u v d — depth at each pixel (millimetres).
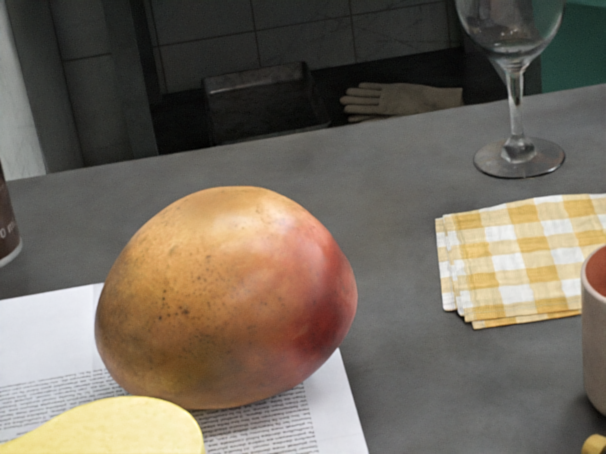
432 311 847
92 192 1049
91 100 2855
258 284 722
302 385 795
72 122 2821
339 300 745
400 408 766
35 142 2235
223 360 726
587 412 742
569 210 924
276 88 2660
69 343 865
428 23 2860
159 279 730
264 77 2678
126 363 740
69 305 905
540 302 834
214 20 2804
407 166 1022
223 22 2808
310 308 729
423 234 931
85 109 2863
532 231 908
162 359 730
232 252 725
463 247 901
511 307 834
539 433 732
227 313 720
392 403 771
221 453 749
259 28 2823
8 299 924
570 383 766
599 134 1028
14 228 972
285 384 750
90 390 817
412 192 985
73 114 2865
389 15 2842
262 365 730
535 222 917
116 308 743
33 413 804
